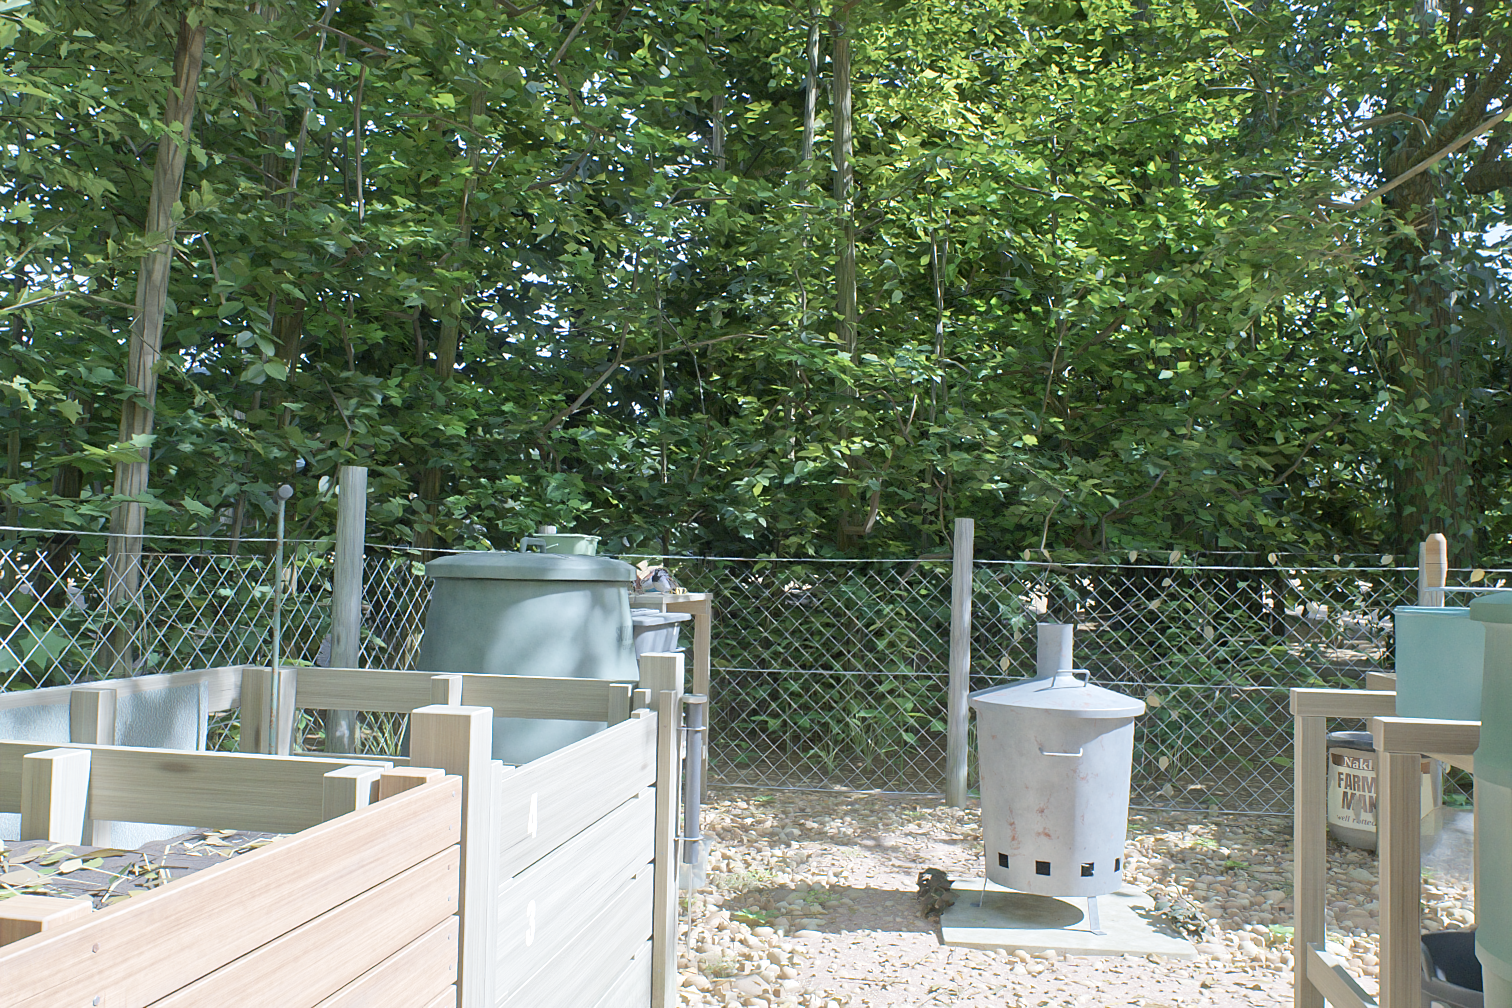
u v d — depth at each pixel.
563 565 2.668
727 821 4.127
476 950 1.367
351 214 4.401
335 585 3.191
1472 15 6.407
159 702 2.242
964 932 2.838
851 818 4.218
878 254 6.337
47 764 1.338
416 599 5.433
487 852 1.397
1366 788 3.834
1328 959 1.917
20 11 2.700
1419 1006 1.584
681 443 5.141
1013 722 2.921
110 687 2.115
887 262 5.321
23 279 3.566
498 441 5.138
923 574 5.753
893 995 2.442
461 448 4.919
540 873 1.659
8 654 2.288
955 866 3.538
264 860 0.946
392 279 4.274
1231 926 2.998
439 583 2.762
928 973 2.581
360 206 4.301
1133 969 2.631
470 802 1.349
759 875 3.412
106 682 2.110
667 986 2.273
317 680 2.507
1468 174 6.552
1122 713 2.871
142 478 3.196
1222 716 4.429
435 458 4.873
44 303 2.827
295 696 2.510
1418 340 6.979
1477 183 6.492
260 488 3.287
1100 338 6.265
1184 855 3.708
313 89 4.260
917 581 5.395
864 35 9.025
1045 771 2.877
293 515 4.798
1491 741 1.359
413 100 4.938
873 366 5.124
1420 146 7.162
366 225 4.181
